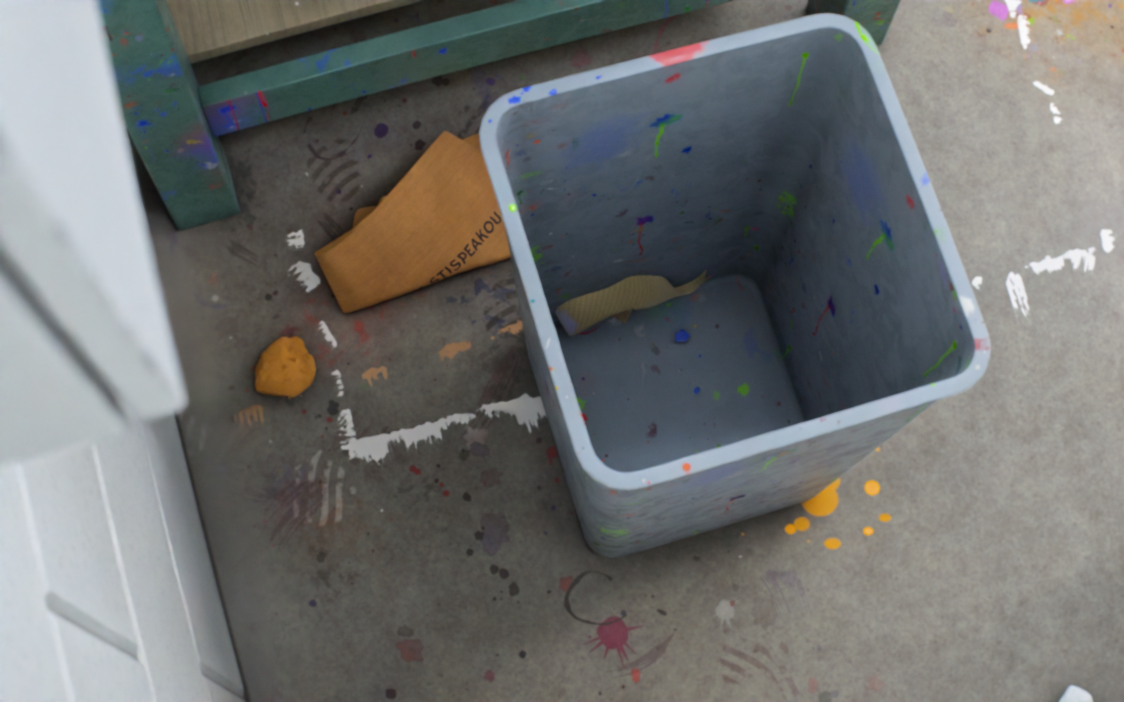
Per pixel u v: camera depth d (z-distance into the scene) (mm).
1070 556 1699
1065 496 1718
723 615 1674
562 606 1674
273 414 1724
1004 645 1670
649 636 1667
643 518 1437
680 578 1685
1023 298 1781
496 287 1770
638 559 1689
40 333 420
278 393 1703
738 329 1756
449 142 1772
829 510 1708
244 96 1590
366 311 1759
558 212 1495
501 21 1617
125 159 529
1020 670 1663
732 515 1622
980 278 1786
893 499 1713
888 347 1428
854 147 1382
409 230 1729
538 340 1432
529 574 1682
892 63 1859
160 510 1434
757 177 1553
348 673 1648
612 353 1745
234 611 1663
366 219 1710
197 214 1751
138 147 1569
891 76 1854
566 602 1675
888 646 1668
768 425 1727
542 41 1670
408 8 1864
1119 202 1817
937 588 1687
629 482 1201
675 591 1681
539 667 1655
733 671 1658
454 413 1729
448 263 1745
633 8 1659
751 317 1760
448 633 1663
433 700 1643
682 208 1569
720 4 1875
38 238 370
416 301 1763
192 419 1720
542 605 1673
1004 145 1833
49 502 985
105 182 465
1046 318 1775
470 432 1724
